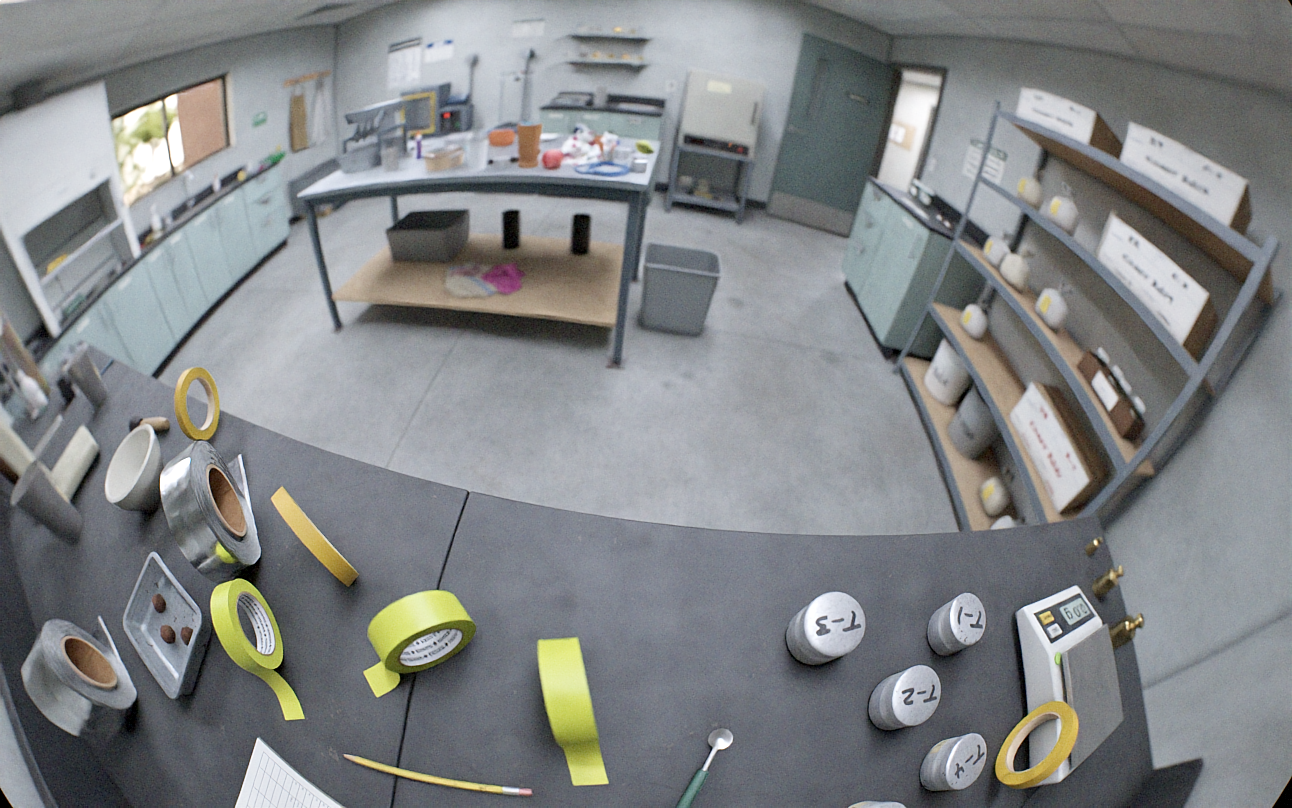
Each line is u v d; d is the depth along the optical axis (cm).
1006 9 66.4
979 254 150.3
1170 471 44.3
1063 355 90.2
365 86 292.8
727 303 246.2
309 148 294.4
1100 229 81.1
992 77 126.3
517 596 33.7
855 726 25.2
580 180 133.7
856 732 24.7
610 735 25.2
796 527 143.1
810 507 149.9
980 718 22.2
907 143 463.7
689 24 265.5
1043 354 131.6
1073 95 68.2
